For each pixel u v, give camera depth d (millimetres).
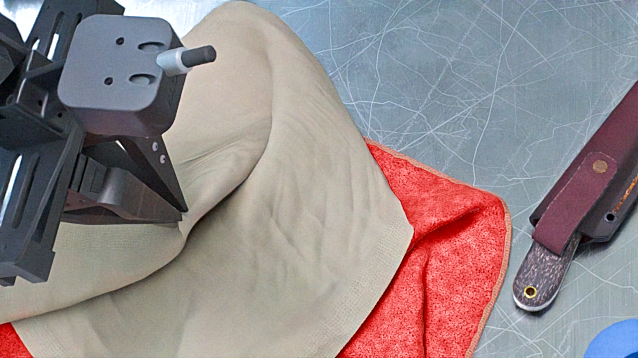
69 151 735
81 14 755
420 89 947
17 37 703
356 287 871
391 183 915
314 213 882
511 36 959
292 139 874
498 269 883
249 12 951
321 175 885
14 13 999
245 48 956
